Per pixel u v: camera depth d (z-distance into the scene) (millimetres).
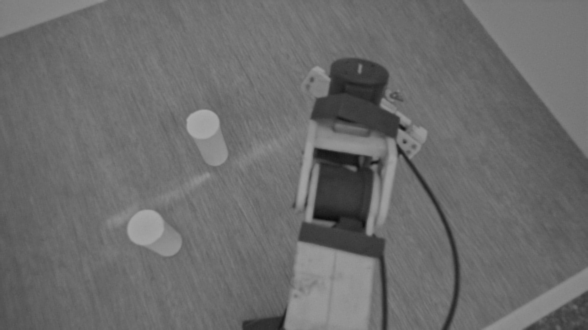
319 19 957
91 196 796
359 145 389
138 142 838
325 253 365
